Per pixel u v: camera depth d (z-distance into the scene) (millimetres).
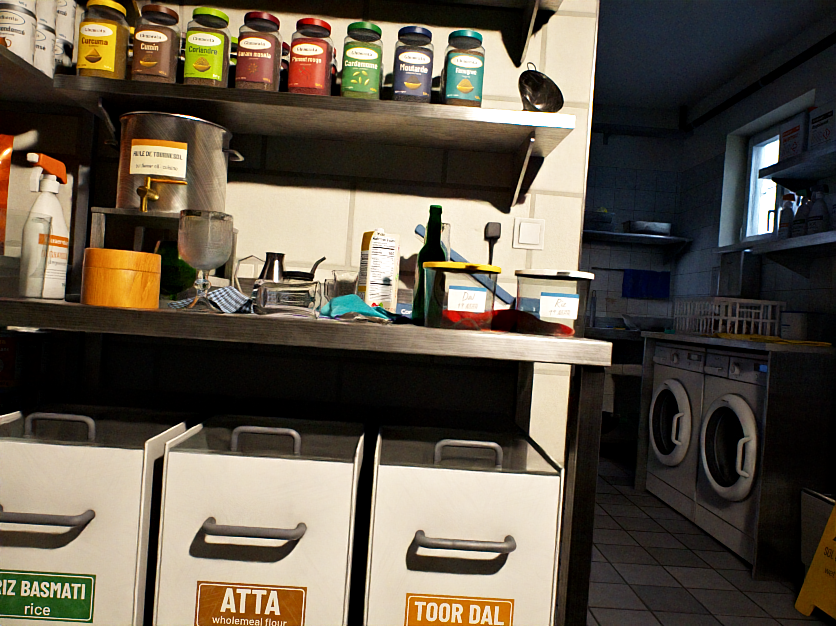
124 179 1359
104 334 1566
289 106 1361
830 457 2489
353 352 1635
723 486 2790
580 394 1054
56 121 1611
